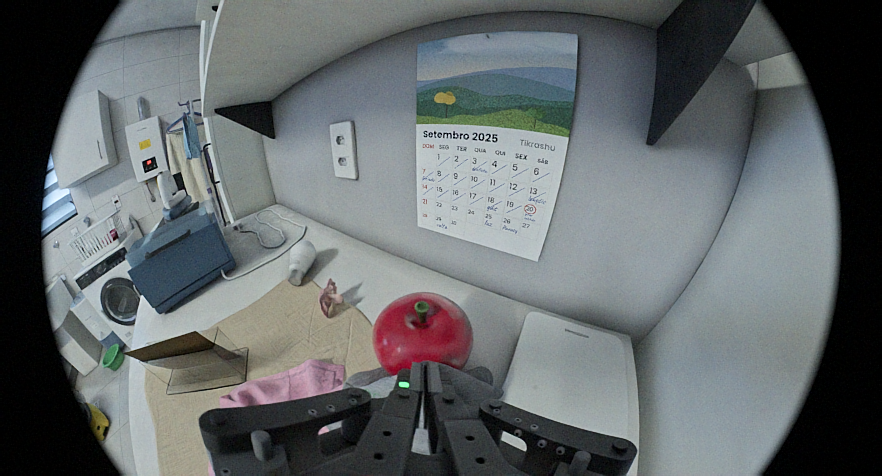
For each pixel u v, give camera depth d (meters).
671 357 0.142
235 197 0.574
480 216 0.291
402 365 0.139
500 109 0.211
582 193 0.210
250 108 0.411
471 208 0.293
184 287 0.224
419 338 0.148
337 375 0.195
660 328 0.190
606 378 0.171
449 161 0.277
